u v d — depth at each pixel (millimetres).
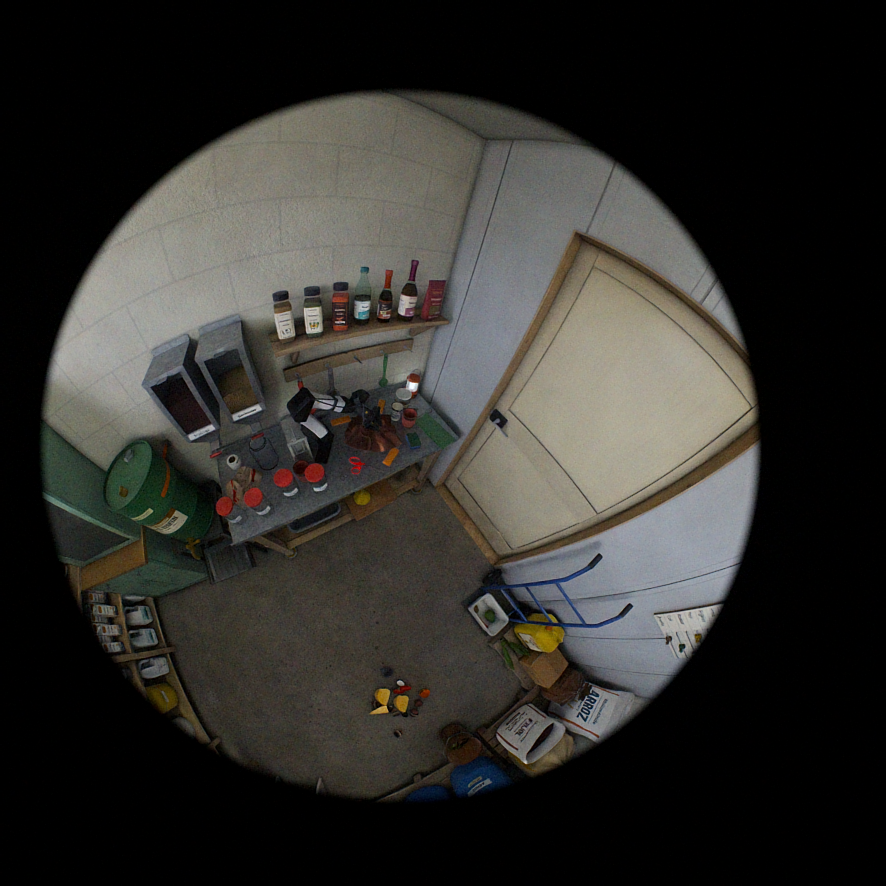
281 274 606
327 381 1165
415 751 691
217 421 721
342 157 332
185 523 769
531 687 972
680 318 302
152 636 687
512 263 687
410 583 1582
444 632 1363
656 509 511
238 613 1181
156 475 592
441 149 381
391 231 661
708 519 302
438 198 586
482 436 1469
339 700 936
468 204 645
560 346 791
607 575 758
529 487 1266
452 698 1013
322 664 1100
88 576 381
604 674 726
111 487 458
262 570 1438
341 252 654
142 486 507
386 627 1352
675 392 417
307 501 1013
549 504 1159
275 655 1062
